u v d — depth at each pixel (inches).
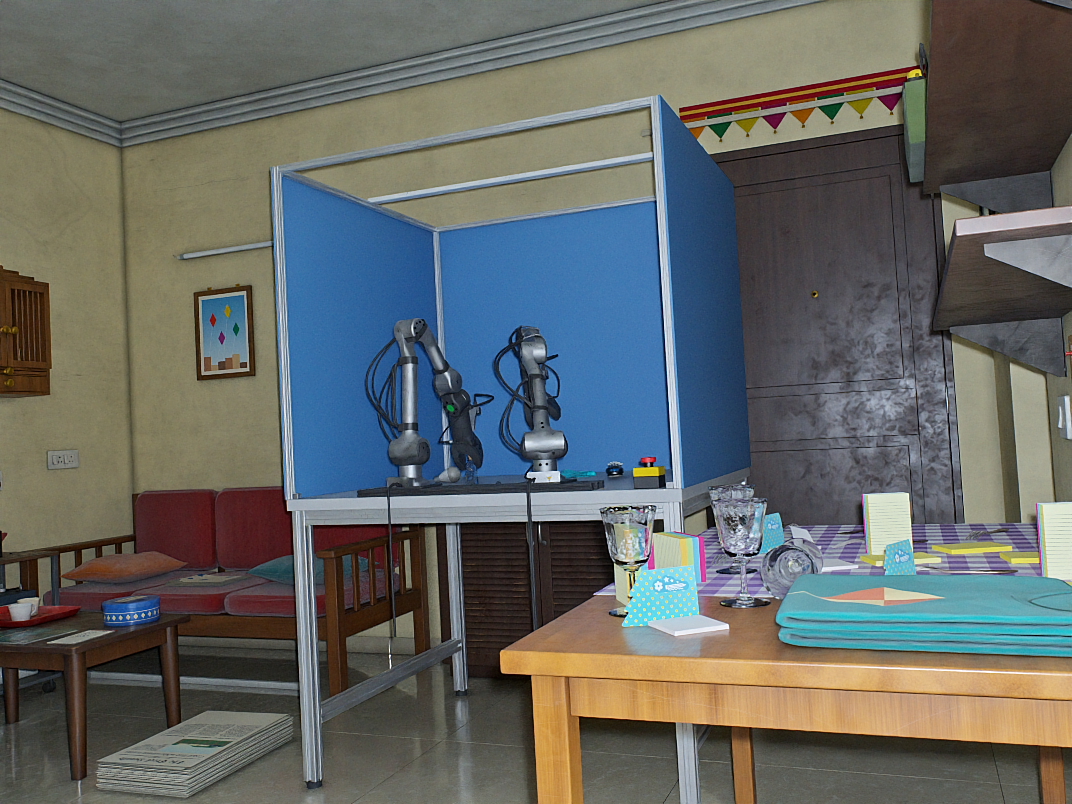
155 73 173.93
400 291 139.35
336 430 121.68
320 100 183.50
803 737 118.20
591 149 164.09
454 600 146.46
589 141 164.25
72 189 190.77
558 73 166.60
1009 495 130.39
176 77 176.32
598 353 140.30
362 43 165.72
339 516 109.31
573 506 98.34
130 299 201.71
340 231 125.56
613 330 139.51
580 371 141.30
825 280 149.49
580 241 141.66
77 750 116.90
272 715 128.74
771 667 40.06
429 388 145.72
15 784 116.59
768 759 111.20
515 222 145.64
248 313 189.38
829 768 107.32
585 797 102.70
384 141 179.38
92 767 121.40
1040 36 48.23
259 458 188.69
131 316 201.53
